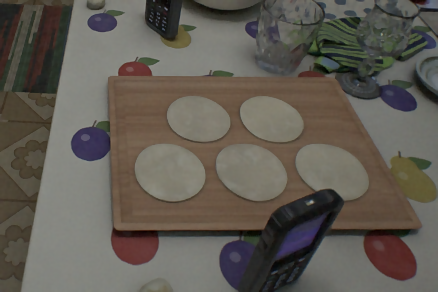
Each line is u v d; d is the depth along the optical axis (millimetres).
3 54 1849
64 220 470
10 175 1417
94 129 564
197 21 745
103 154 535
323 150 538
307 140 552
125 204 476
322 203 344
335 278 433
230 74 649
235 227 456
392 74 660
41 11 2088
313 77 630
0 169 1433
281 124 567
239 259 444
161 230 465
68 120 573
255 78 625
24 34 1953
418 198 503
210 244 455
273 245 348
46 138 1532
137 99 596
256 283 385
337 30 715
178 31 723
